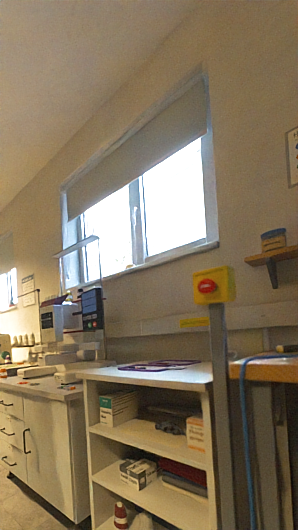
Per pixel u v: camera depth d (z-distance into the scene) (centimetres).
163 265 136.3
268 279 101.5
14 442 148.4
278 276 99.1
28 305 246.8
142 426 102.2
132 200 170.9
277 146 97.6
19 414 142.0
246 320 104.3
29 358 251.0
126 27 124.0
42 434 124.1
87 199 185.3
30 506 136.0
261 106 100.8
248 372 56.9
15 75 143.0
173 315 128.7
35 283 236.4
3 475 170.4
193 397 117.9
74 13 117.6
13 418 148.0
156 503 85.7
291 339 96.9
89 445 105.7
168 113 135.2
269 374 54.0
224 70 110.2
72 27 122.7
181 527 75.7
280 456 101.0
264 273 102.4
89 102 161.9
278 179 97.8
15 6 113.9
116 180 164.1
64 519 124.5
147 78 138.7
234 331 111.6
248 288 106.9
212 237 131.4
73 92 154.7
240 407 86.7
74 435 110.1
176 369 95.5
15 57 134.1
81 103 162.2
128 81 148.2
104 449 111.6
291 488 89.8
